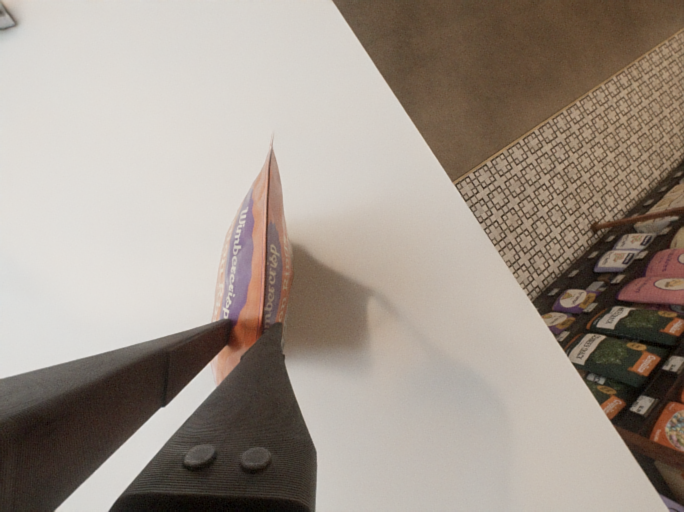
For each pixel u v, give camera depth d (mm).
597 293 1246
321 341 307
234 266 152
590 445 374
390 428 314
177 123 298
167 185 289
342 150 340
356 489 297
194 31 314
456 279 356
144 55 298
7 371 241
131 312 268
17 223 255
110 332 262
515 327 368
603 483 372
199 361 109
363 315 322
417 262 346
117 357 75
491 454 339
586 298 1246
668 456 559
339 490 293
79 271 262
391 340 326
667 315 948
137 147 286
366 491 299
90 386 59
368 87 359
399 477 309
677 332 883
